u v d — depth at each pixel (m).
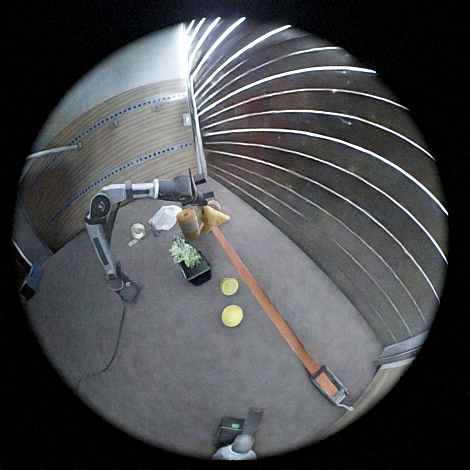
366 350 0.166
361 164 0.175
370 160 0.146
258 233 0.636
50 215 0.465
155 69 0.336
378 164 0.130
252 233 0.639
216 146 0.855
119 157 0.790
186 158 1.172
